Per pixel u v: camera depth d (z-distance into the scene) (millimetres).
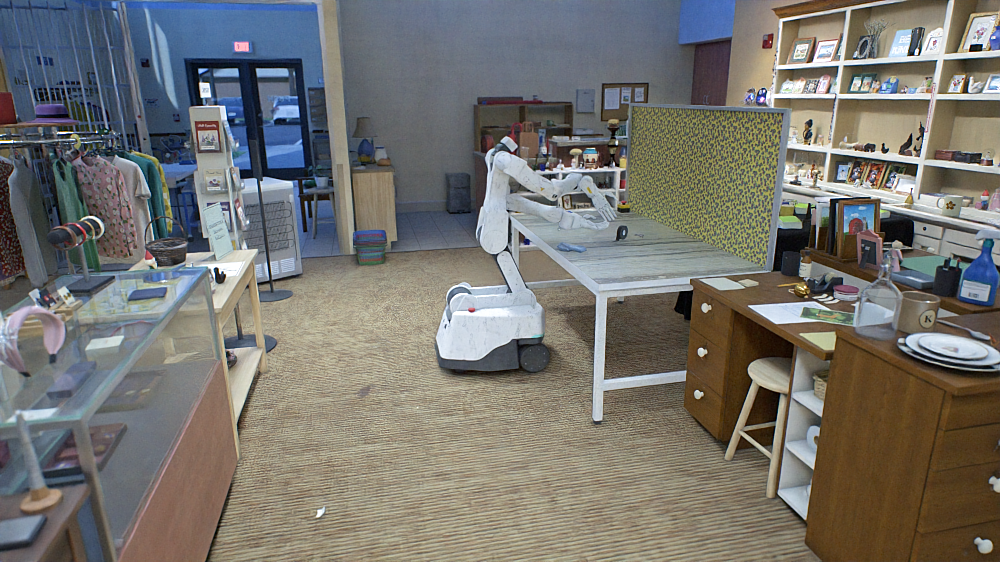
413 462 2793
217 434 2378
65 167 3785
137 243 4135
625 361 3806
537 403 3307
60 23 9008
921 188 4527
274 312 4728
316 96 10968
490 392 3433
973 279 2216
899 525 1843
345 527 2381
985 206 4141
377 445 2931
